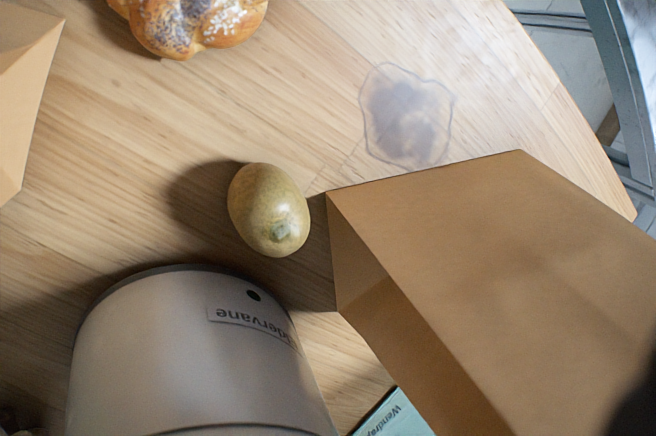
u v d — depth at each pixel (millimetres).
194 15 172
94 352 183
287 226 203
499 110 277
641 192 489
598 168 339
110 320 198
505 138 288
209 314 198
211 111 217
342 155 252
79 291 229
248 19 184
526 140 296
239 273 246
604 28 351
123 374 162
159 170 220
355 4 219
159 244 236
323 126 241
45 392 246
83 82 189
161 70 201
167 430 135
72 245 218
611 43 358
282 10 208
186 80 207
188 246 242
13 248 206
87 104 194
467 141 278
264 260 262
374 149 258
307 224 213
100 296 222
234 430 140
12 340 225
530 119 290
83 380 172
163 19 168
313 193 256
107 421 142
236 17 179
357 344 318
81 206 212
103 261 228
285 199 200
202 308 201
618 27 330
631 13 316
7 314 218
